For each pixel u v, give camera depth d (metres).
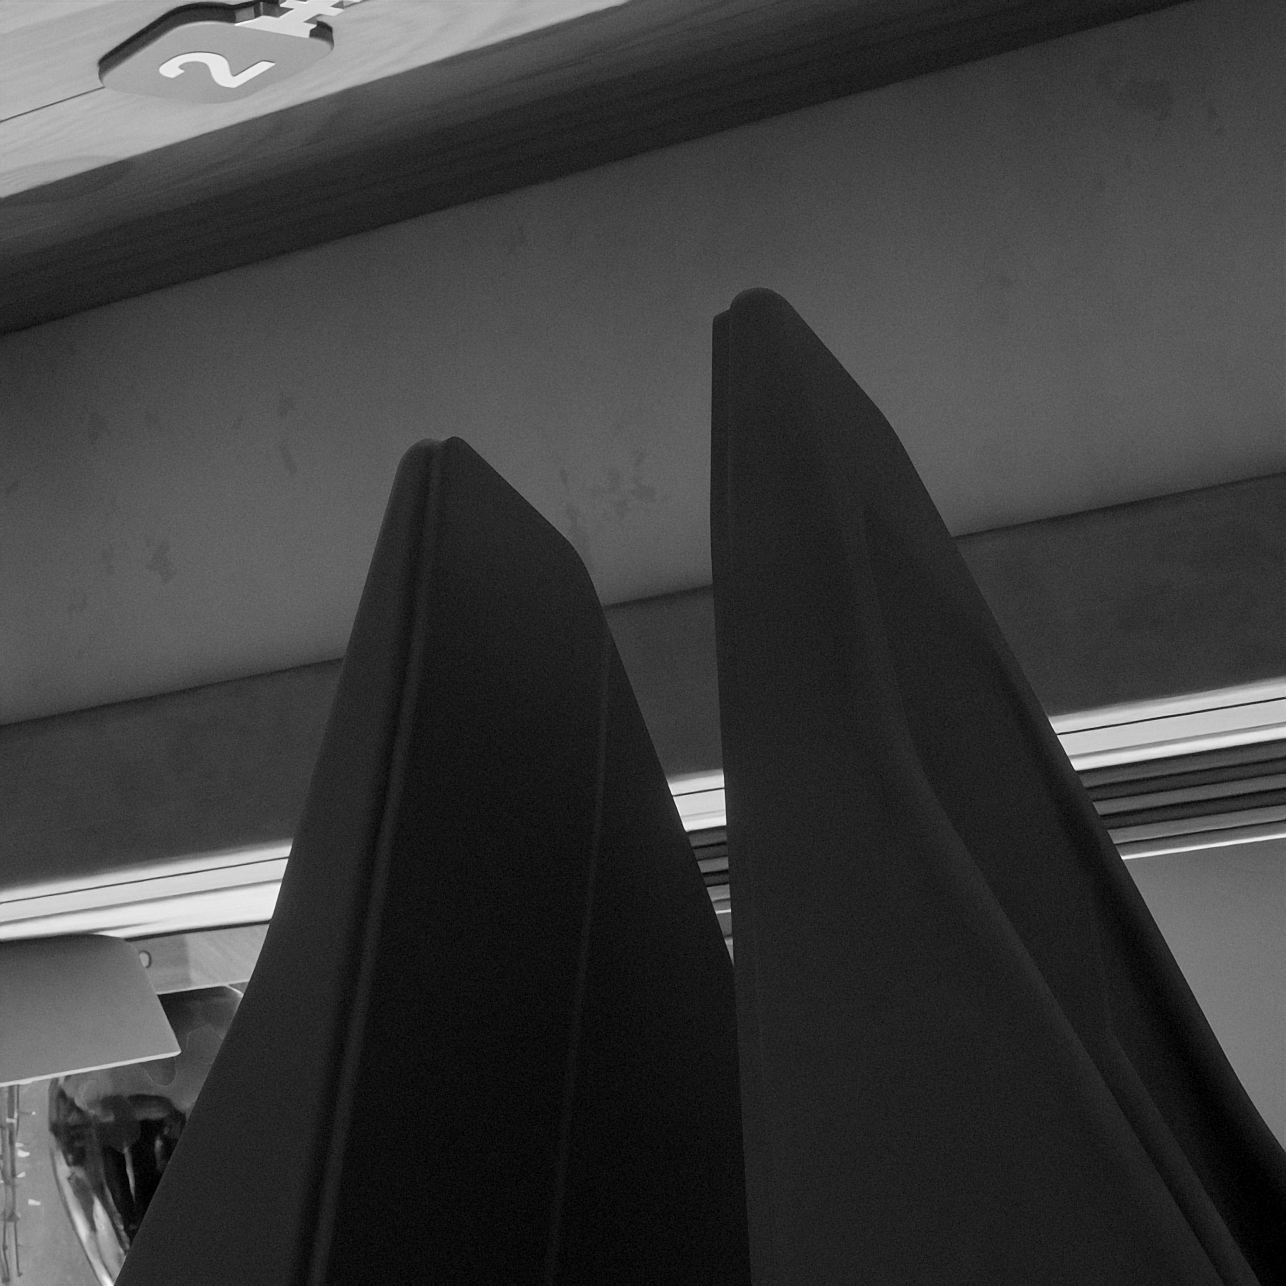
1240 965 0.832
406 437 0.417
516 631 0.120
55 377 0.449
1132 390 0.363
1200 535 0.346
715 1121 0.122
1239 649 0.343
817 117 0.387
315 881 0.108
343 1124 0.099
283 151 0.371
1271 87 0.356
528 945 0.113
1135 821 0.509
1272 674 0.342
